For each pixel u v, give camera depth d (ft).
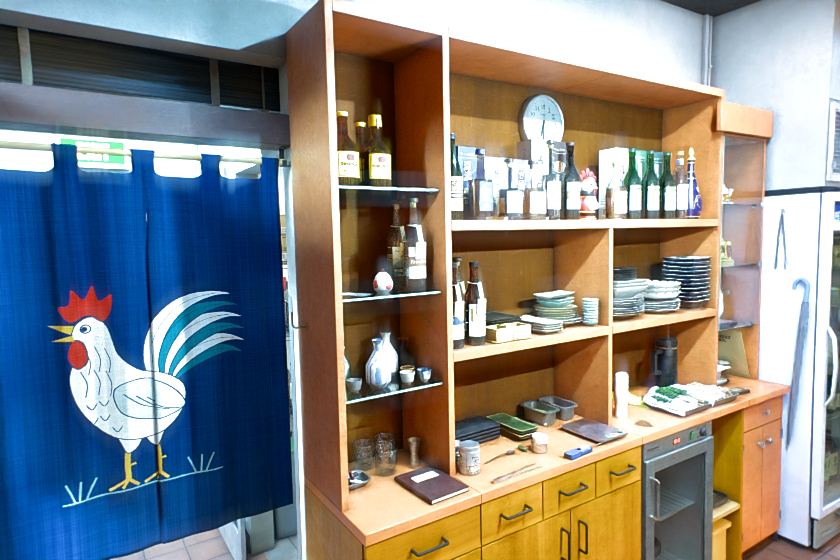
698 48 9.952
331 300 5.223
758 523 9.201
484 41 5.950
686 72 9.800
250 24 5.599
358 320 6.434
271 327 6.052
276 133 5.791
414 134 6.208
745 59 9.669
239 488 5.983
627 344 9.287
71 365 5.026
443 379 6.031
